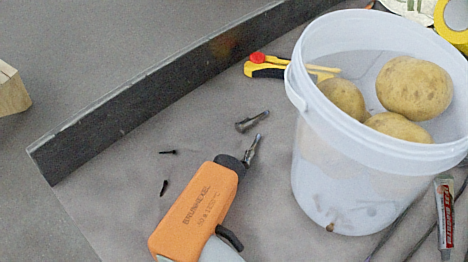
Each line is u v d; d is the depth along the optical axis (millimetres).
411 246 394
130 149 489
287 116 530
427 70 319
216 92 561
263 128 515
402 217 407
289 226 418
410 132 308
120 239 403
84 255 1174
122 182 454
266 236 410
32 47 1998
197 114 531
